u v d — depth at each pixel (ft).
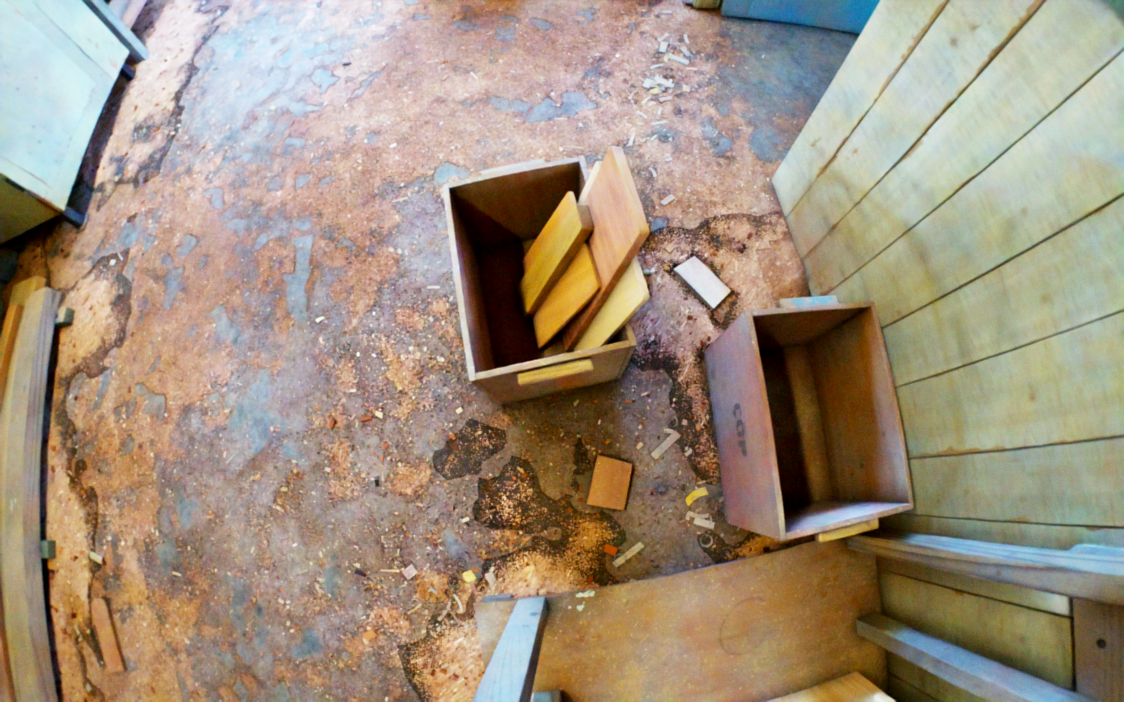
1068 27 1.031
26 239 3.979
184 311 3.704
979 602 1.928
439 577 3.162
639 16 4.617
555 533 3.253
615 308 2.610
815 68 4.456
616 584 2.992
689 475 3.356
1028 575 1.395
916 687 2.400
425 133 4.153
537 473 3.363
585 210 2.573
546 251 3.018
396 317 3.668
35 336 3.259
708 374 3.501
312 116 4.269
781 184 3.805
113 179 4.191
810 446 3.370
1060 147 1.252
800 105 4.284
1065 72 1.119
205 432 3.411
